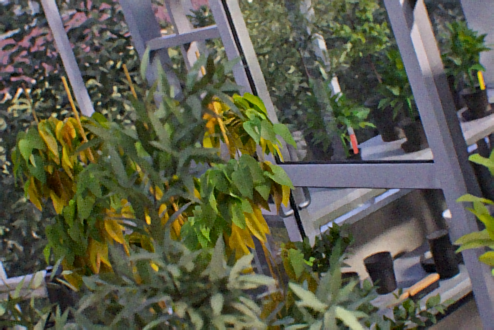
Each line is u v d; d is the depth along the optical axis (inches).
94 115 111.13
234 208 85.25
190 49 171.77
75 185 119.67
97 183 104.88
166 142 45.51
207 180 85.31
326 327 40.94
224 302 43.90
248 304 43.99
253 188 85.50
